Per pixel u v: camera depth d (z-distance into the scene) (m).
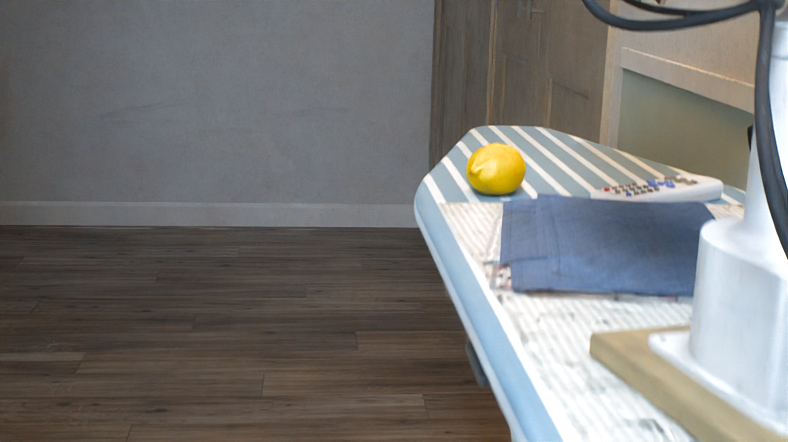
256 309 3.367
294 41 4.231
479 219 0.976
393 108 4.339
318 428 2.540
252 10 4.184
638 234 0.867
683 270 0.788
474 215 0.991
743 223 0.574
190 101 4.244
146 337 3.093
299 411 2.630
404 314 3.369
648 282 0.770
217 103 4.258
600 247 0.822
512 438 1.089
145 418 2.561
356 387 2.788
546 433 0.543
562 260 0.797
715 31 1.397
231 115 4.275
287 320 3.277
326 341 3.111
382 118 4.344
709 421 0.524
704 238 0.572
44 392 2.690
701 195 1.069
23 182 4.252
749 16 1.291
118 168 4.279
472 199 1.063
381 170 4.396
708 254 0.564
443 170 1.203
